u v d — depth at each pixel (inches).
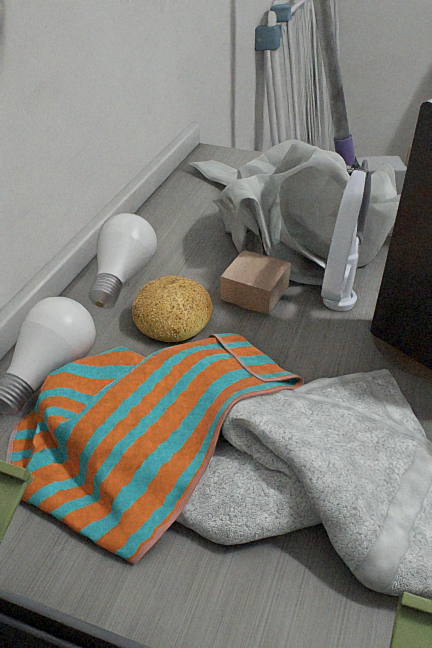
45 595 12.97
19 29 16.86
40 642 8.77
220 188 28.05
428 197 15.72
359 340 19.68
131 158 25.90
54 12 18.23
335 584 13.22
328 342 19.60
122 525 13.80
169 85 27.97
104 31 21.32
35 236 20.18
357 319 20.53
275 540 14.07
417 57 58.54
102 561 13.62
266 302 20.15
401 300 18.18
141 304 19.38
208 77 32.75
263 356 18.40
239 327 20.17
